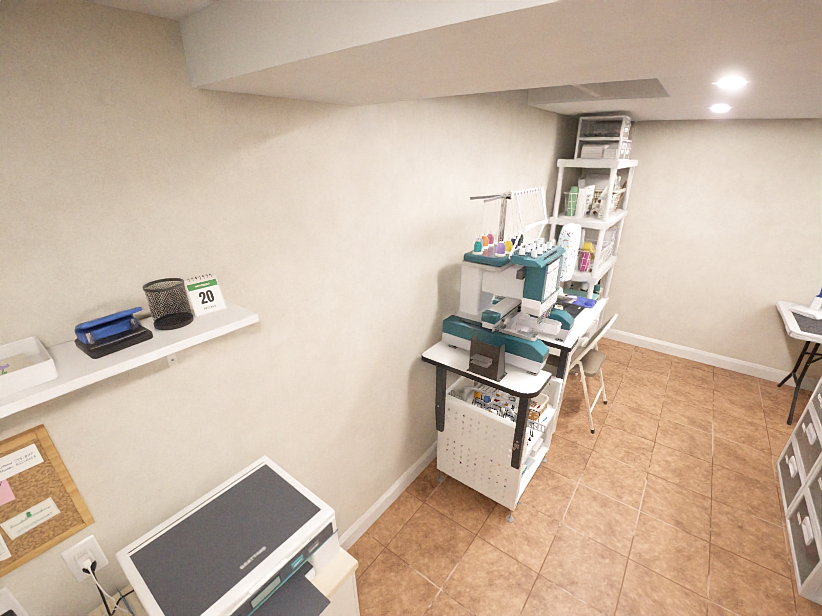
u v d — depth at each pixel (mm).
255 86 841
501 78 771
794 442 2127
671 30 448
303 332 1286
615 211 3276
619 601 1594
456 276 2063
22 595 795
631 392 3032
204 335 806
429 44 528
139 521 979
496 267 1656
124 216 796
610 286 3754
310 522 957
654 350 3677
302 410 1372
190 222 909
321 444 1502
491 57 600
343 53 574
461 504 2072
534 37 492
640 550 1806
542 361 1589
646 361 3483
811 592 1544
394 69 689
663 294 3484
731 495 2088
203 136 883
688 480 2197
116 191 774
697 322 3384
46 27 627
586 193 2895
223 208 965
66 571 860
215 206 948
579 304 2842
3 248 656
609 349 3703
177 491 1049
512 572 1723
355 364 1552
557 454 2413
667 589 1632
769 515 1959
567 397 2979
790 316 2631
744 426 2628
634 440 2520
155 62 770
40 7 614
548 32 470
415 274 1742
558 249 1680
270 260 1115
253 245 1059
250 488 1053
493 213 2242
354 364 1547
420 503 2079
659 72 684
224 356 1070
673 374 3273
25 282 692
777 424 2638
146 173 809
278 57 636
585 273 3021
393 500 2085
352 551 1821
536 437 1950
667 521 1949
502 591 1645
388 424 1873
